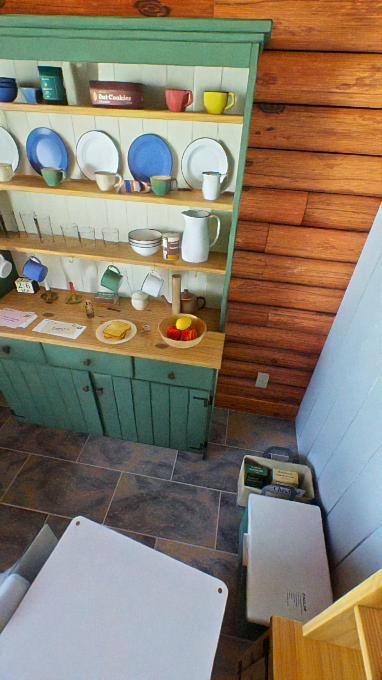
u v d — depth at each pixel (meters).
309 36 1.045
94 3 1.087
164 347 1.439
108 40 0.941
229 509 1.705
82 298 1.754
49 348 1.514
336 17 1.004
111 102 1.056
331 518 1.351
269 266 1.560
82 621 0.681
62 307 1.677
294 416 2.182
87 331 1.514
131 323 1.551
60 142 1.328
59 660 0.632
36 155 1.382
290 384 2.045
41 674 0.616
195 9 1.049
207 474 1.860
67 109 1.081
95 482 1.795
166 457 1.938
